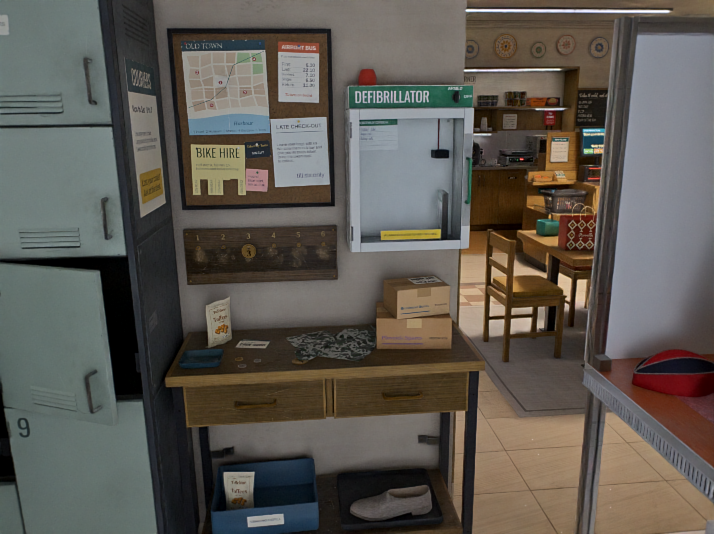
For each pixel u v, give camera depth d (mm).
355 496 2138
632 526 2252
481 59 8235
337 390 1799
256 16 1875
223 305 1962
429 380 1821
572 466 2645
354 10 1900
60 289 1424
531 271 6041
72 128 1434
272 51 1895
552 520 2291
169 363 1858
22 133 1427
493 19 7989
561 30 8244
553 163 6294
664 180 1599
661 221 1627
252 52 1888
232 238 2022
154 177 1740
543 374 3590
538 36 8234
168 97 1909
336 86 1952
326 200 2029
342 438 2274
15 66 1389
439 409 1849
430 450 2324
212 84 1900
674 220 1630
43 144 1437
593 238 3555
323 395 1798
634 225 1622
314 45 1901
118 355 1921
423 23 1930
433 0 1916
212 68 1888
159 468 1702
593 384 1604
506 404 3229
